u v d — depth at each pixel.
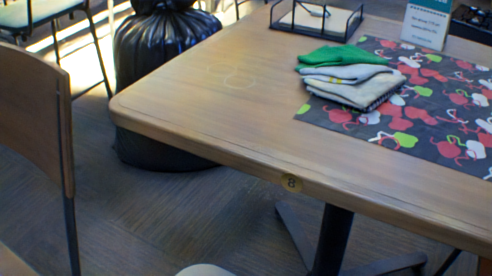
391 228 1.447
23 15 1.448
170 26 1.379
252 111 0.658
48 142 0.620
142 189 1.626
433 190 0.507
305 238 1.331
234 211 1.530
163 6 1.429
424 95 0.702
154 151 1.592
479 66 0.814
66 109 0.555
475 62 0.834
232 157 0.581
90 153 1.813
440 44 0.864
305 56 0.797
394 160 0.557
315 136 0.604
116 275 1.292
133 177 1.683
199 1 2.352
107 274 1.294
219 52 0.842
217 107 0.669
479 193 0.499
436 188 0.510
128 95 0.704
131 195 1.598
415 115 0.648
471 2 3.933
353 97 0.634
